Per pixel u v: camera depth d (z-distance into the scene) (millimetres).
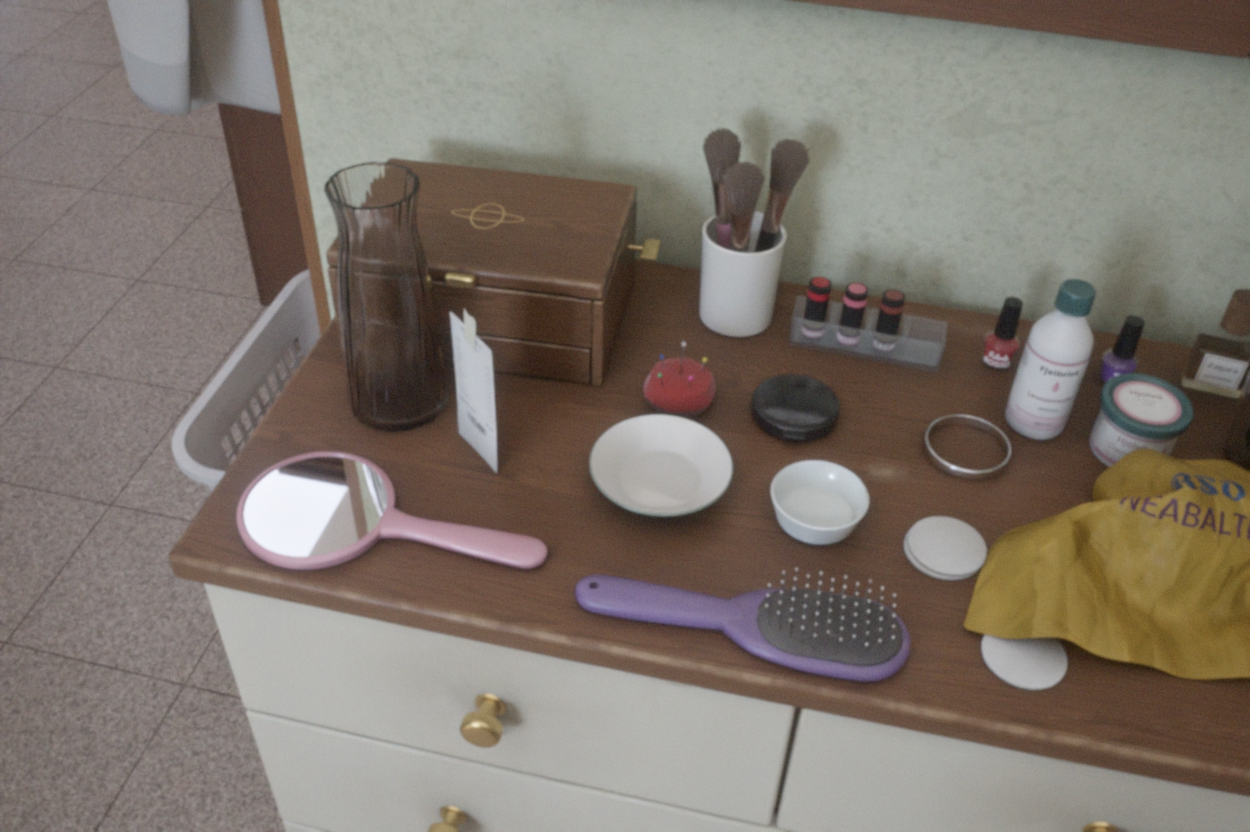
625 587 811
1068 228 1033
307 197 1203
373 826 1069
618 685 841
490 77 1068
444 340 989
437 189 1027
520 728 906
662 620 800
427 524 856
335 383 989
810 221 1089
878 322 1018
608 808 953
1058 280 1069
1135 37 894
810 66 992
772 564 851
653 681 828
